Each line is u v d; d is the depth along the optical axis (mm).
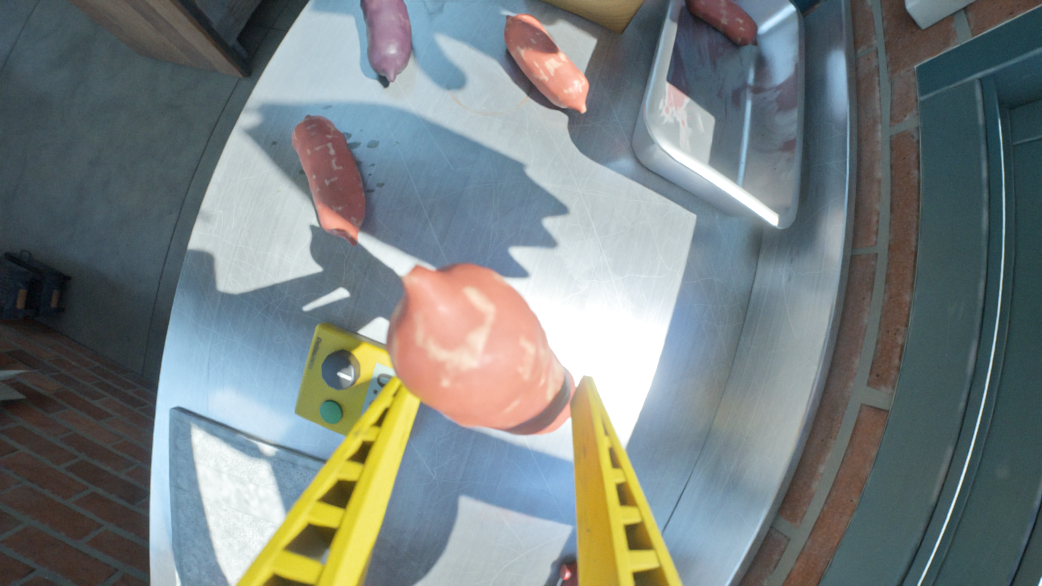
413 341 60
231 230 210
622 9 234
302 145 190
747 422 254
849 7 216
